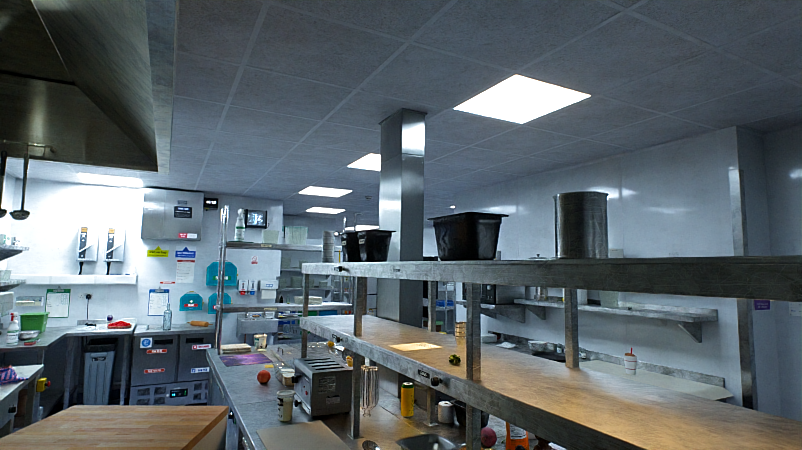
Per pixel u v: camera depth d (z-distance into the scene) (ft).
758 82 7.472
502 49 6.499
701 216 10.166
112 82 6.237
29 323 15.078
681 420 3.026
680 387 9.438
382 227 9.424
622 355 11.694
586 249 3.181
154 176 16.221
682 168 10.610
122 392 15.983
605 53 6.567
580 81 7.544
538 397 3.522
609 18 5.651
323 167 14.321
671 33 5.991
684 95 8.067
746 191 9.638
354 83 7.778
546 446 5.256
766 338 9.531
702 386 9.545
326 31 6.081
